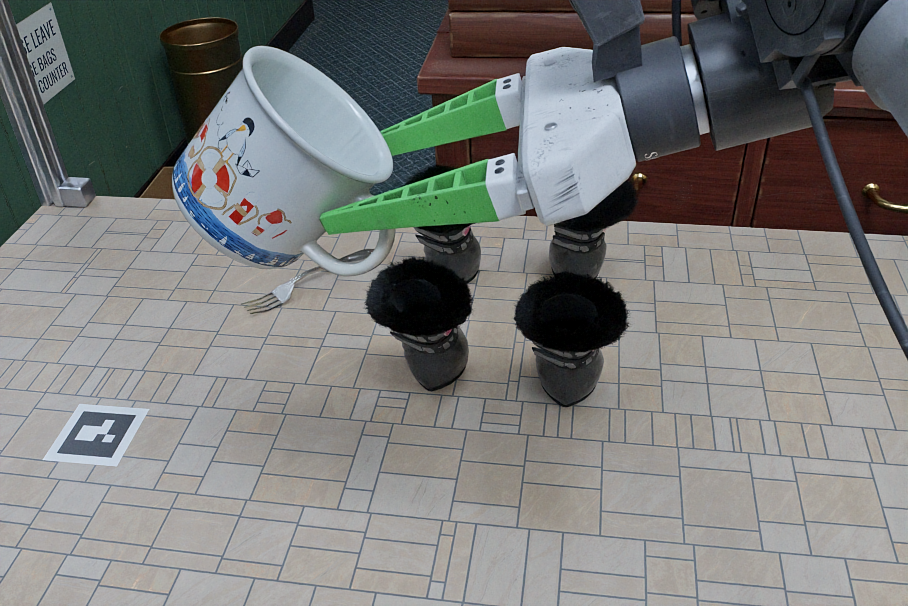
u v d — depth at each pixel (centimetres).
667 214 109.1
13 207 187.8
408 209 38.7
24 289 88.7
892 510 62.2
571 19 99.3
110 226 98.0
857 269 86.0
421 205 38.3
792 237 91.0
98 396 75.2
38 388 76.3
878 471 65.1
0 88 92.8
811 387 72.8
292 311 84.0
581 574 59.0
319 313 83.5
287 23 348.8
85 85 212.1
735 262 87.7
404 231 94.7
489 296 84.7
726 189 105.7
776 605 56.5
